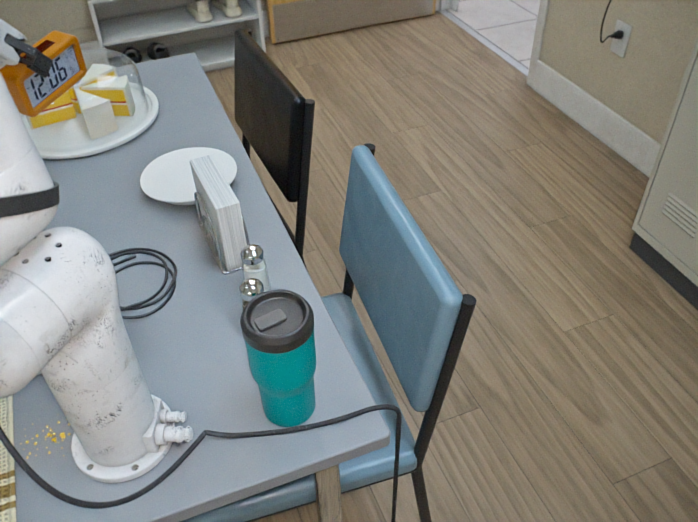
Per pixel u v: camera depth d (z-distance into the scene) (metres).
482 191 2.396
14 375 0.534
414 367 0.957
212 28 3.369
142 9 3.177
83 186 1.203
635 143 2.456
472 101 2.909
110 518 0.716
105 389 0.664
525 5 3.763
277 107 1.332
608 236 2.186
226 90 3.052
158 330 0.927
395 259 0.980
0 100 0.488
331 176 2.494
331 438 0.787
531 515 1.462
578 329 1.878
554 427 1.634
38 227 0.540
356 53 3.319
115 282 0.629
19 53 0.964
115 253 1.051
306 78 3.121
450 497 1.502
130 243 1.074
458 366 1.790
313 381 0.785
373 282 1.088
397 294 0.989
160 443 0.756
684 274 1.905
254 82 1.442
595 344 1.834
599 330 1.873
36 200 0.525
